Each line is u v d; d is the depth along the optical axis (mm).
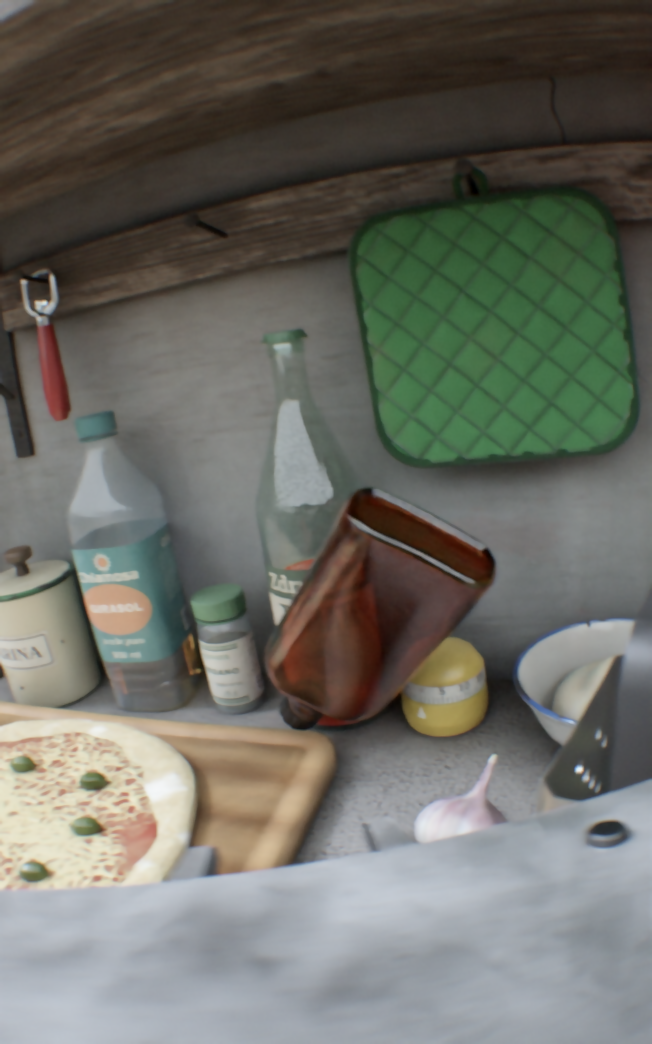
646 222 431
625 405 437
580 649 516
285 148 495
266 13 276
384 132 468
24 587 606
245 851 391
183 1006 60
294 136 490
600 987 52
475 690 505
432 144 461
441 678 498
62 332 618
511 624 572
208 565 650
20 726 533
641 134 407
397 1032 52
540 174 428
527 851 86
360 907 79
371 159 479
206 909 83
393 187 464
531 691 479
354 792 465
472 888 79
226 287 552
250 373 572
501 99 431
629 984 51
